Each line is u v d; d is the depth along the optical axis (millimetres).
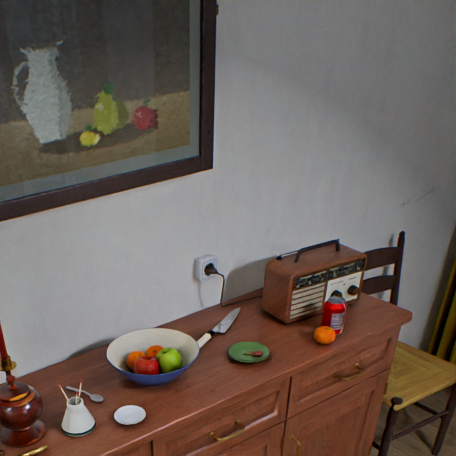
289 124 1819
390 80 1959
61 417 1536
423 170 2294
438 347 2854
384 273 2501
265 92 1712
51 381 1685
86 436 1462
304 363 1668
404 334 2851
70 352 1800
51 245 1584
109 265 1718
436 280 2761
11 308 1614
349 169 2065
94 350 1814
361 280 1878
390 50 1893
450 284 2697
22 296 1613
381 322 1824
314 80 1787
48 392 1638
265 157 1833
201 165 1693
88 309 1756
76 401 1423
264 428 1745
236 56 1602
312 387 1777
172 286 1891
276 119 1783
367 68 1878
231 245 1941
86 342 1814
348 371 1844
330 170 2017
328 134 1929
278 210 1978
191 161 1664
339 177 2058
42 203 1486
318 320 1865
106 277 1734
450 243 2666
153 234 1748
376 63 1888
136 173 1588
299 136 1865
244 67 1633
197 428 1572
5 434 1470
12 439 1450
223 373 1652
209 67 1549
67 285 1674
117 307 1812
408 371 2355
